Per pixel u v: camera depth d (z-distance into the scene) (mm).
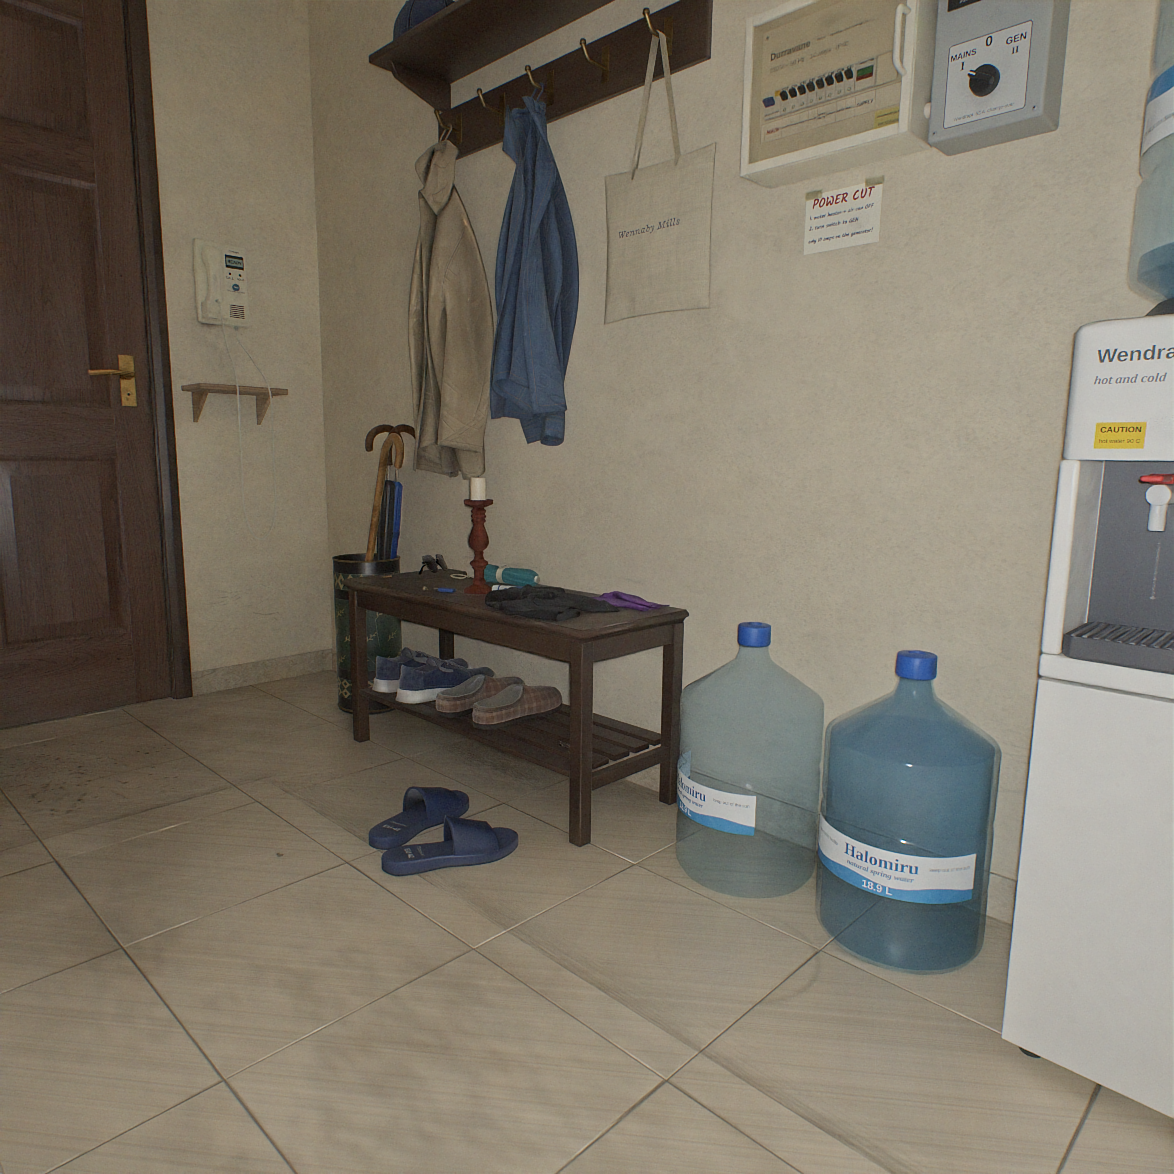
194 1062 1079
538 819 1817
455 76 2190
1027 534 1348
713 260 1714
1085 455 966
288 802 1884
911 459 1468
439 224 2157
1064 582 996
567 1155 941
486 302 2140
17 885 1511
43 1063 1073
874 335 1492
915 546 1480
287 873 1566
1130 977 991
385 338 2590
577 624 1657
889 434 1492
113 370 2369
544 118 1905
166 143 2452
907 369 1456
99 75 2312
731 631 1782
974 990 1245
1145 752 955
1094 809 999
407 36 1997
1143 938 977
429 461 2350
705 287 1674
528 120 1953
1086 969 1024
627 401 1919
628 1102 1020
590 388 1997
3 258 2209
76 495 2399
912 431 1462
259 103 2629
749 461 1704
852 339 1521
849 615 1584
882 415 1497
